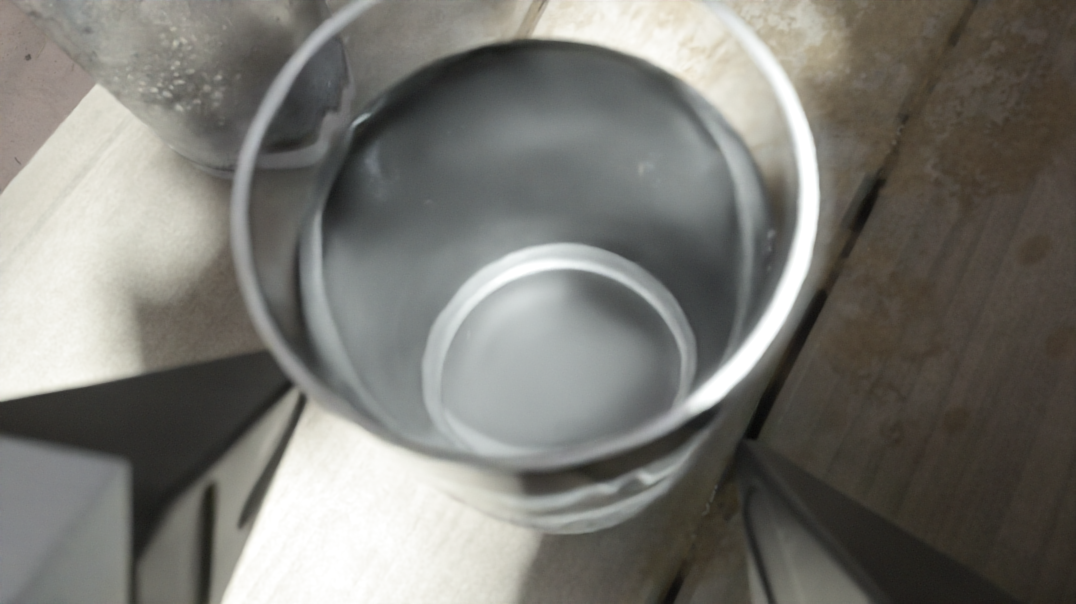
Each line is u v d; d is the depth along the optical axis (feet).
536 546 0.657
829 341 0.688
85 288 0.777
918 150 0.744
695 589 0.633
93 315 0.766
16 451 0.166
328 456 0.699
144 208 0.803
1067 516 0.626
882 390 0.673
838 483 0.650
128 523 0.196
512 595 0.645
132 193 0.811
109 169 0.823
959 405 0.663
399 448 0.231
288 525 0.681
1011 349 0.675
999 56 0.771
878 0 0.806
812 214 0.244
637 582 0.640
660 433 0.226
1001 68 0.770
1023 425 0.653
